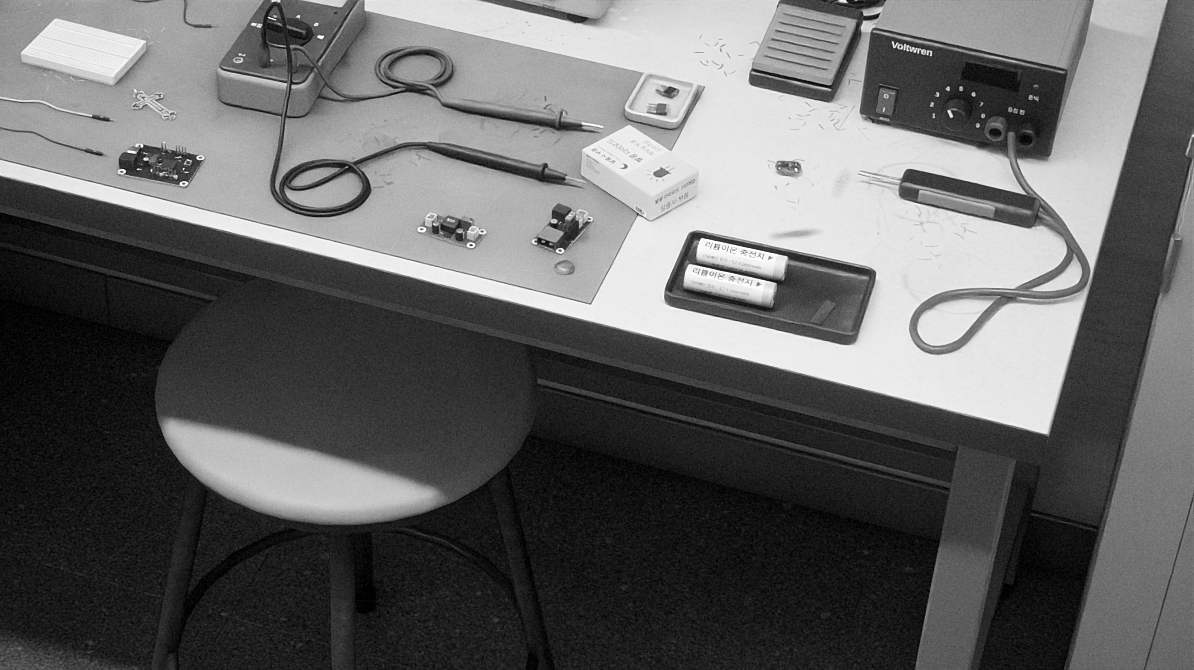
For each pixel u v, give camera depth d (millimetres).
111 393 2790
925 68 1895
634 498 2699
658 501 2697
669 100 1947
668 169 1842
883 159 1909
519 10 2045
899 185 1865
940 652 1880
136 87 1934
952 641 1869
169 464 2706
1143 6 2094
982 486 1765
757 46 2020
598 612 2567
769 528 2673
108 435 2737
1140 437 1888
